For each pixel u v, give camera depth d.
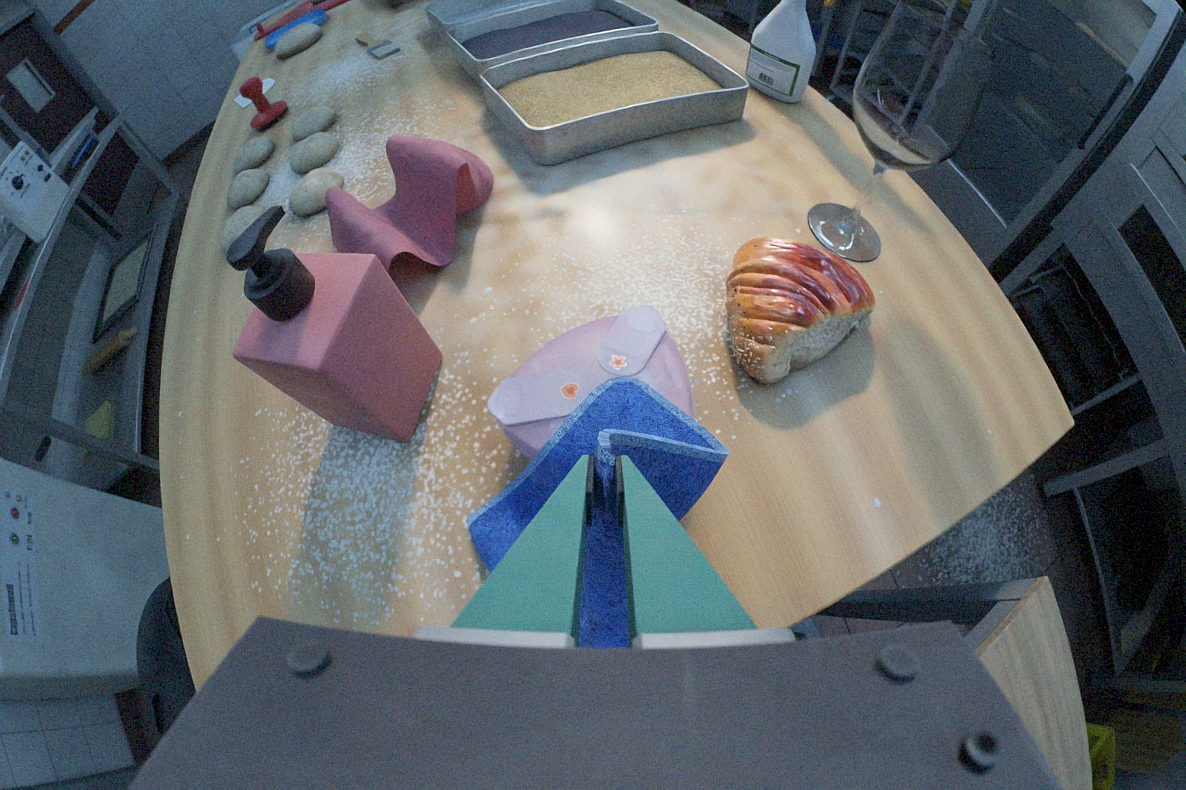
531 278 0.359
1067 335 0.947
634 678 0.053
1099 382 0.779
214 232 0.429
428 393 0.339
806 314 0.280
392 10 0.600
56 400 1.150
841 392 0.318
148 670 0.575
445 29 0.462
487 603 0.093
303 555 0.315
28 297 0.633
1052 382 0.306
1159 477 0.797
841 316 0.287
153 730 1.111
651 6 0.511
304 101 0.501
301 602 0.306
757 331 0.291
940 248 0.349
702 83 0.389
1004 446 0.296
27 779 0.464
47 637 0.571
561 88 0.398
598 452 0.169
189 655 0.300
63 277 1.183
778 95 0.407
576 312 0.348
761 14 1.698
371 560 0.311
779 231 0.359
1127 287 0.516
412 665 0.055
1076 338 0.818
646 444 0.200
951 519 0.287
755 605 0.286
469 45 0.458
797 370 0.324
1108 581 0.839
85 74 0.859
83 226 1.295
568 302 0.350
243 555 0.319
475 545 0.299
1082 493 0.926
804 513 0.298
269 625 0.059
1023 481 1.131
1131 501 0.853
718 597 0.092
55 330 1.150
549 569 0.105
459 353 0.346
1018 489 1.127
